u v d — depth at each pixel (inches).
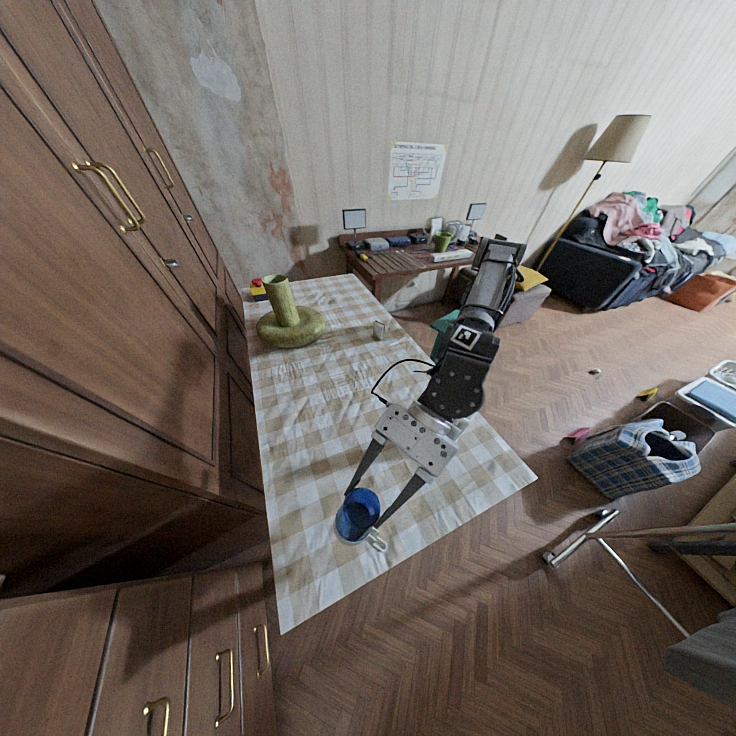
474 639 31.65
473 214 66.64
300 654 30.09
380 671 29.41
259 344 28.30
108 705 11.91
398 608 33.44
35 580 15.59
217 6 32.53
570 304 102.04
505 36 47.09
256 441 31.54
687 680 21.38
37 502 10.38
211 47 34.61
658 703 28.59
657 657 31.22
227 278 51.24
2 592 14.94
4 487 9.06
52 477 9.69
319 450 19.09
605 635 32.43
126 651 13.50
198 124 39.27
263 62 37.45
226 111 39.49
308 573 13.70
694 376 71.82
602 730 27.09
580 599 34.94
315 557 14.23
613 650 31.50
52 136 13.36
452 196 67.42
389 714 27.23
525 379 67.70
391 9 38.84
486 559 37.83
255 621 27.39
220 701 18.72
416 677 29.20
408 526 15.59
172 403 15.91
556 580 36.36
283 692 27.99
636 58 60.61
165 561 24.22
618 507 44.26
